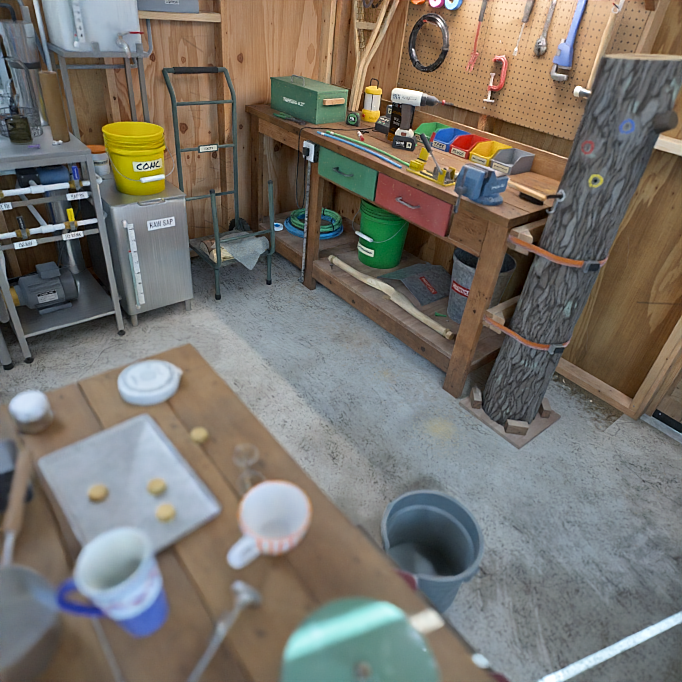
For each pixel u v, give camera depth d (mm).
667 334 2213
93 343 2423
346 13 3012
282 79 2773
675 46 1874
